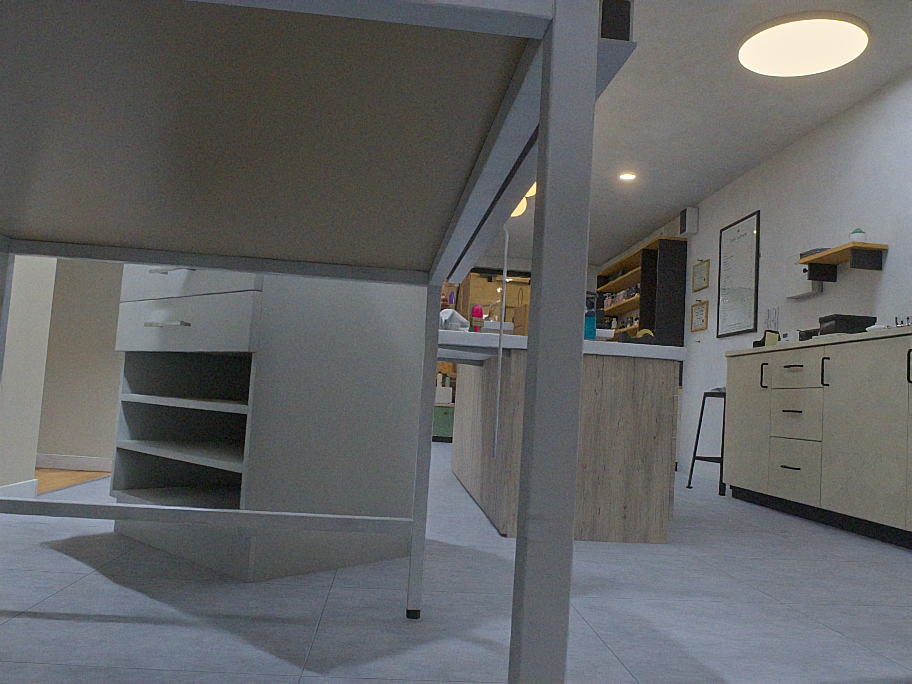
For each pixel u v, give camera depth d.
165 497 2.219
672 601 1.896
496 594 1.865
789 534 3.131
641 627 1.649
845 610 1.892
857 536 3.174
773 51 3.491
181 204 1.185
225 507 2.113
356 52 0.620
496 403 1.276
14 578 1.698
